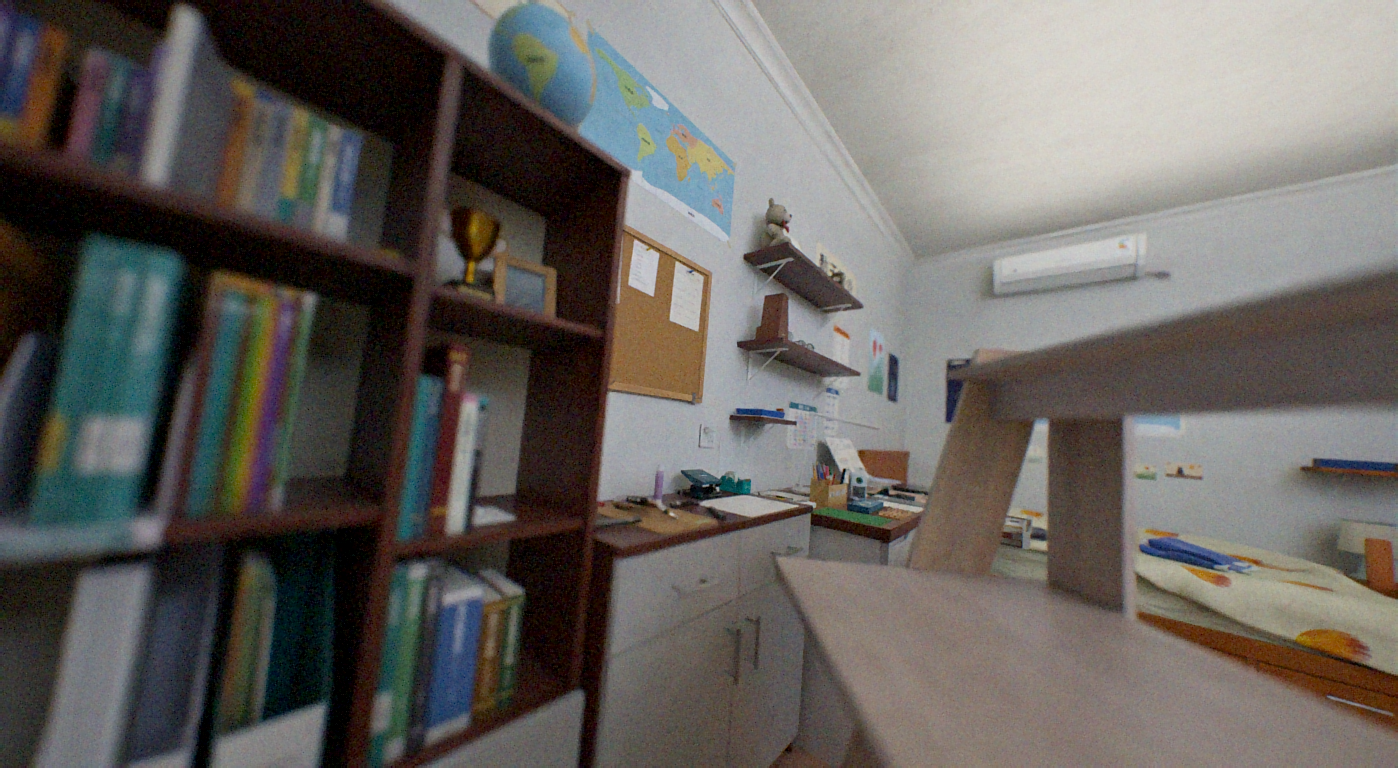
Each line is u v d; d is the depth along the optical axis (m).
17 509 0.385
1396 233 2.130
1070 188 2.499
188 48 0.394
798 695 1.240
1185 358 0.482
